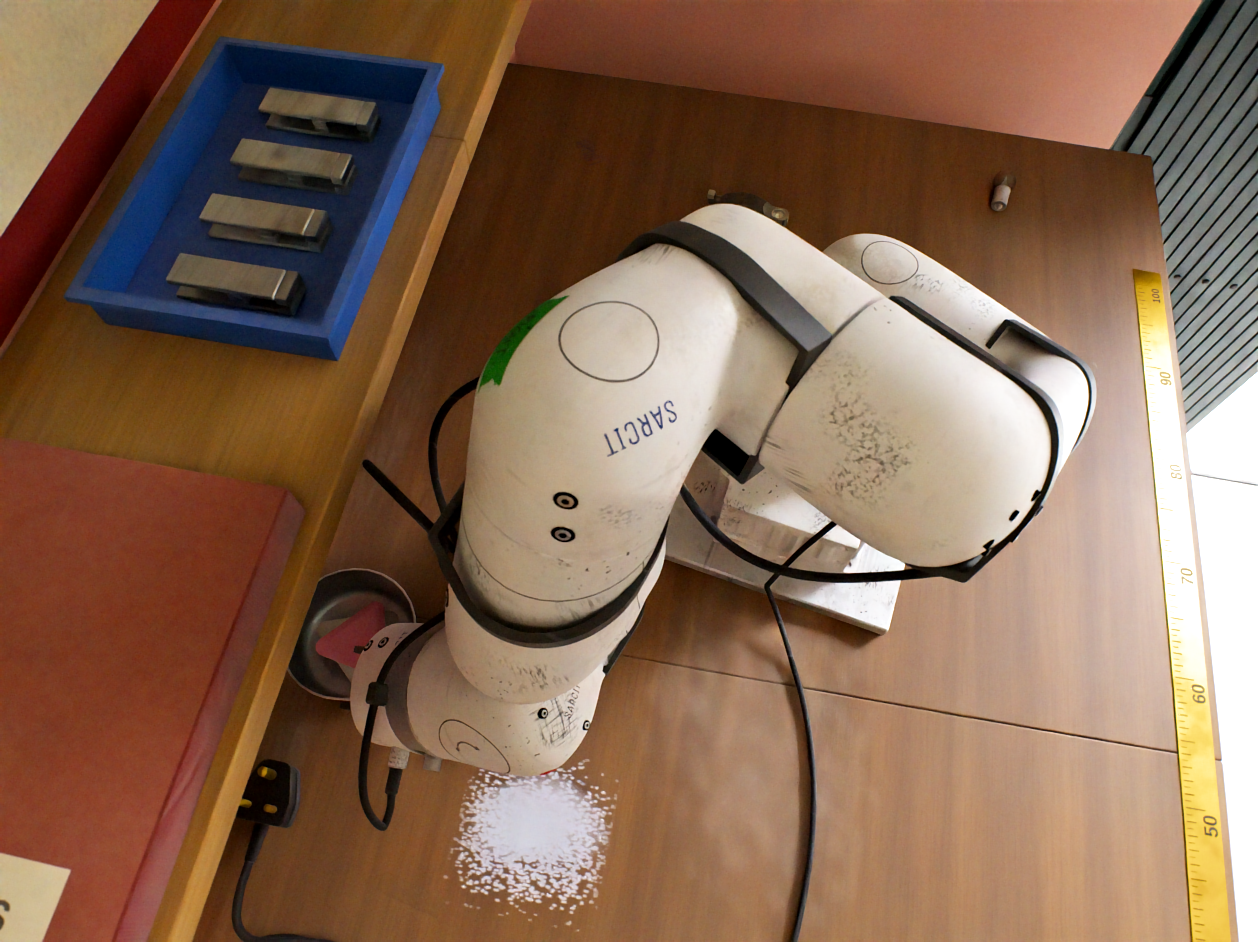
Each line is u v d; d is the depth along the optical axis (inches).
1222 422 70.61
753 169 36.23
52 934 10.13
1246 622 62.98
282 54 16.98
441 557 13.43
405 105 17.53
